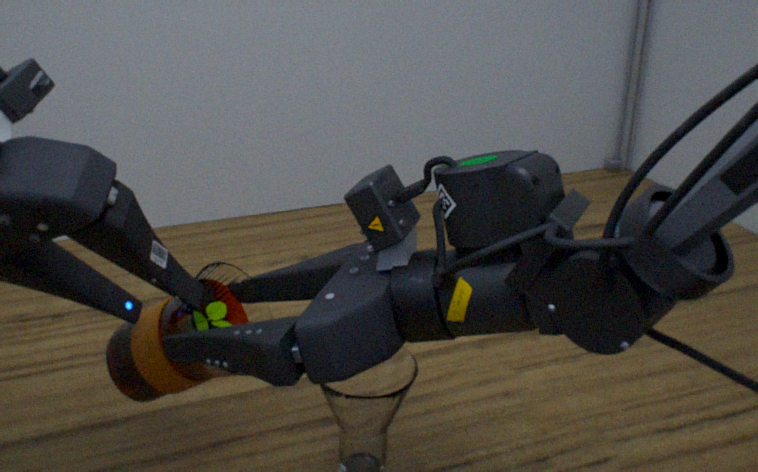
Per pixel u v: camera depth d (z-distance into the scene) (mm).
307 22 1052
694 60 1160
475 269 490
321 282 603
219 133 1057
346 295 500
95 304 555
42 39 941
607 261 412
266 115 1073
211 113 1044
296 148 1104
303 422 701
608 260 412
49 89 512
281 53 1053
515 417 714
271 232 1062
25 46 936
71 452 660
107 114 996
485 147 1219
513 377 770
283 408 719
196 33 1004
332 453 665
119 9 961
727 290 940
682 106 1191
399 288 505
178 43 1000
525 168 458
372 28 1089
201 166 1062
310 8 1048
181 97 1023
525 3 1164
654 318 426
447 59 1146
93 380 752
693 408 731
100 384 746
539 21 1182
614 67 1260
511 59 1185
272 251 1010
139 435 681
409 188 511
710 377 777
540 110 1234
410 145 1169
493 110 1203
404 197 513
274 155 1096
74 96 974
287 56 1057
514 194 462
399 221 503
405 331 508
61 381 749
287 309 879
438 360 794
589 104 1265
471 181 472
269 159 1095
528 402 734
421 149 1178
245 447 670
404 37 1111
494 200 471
